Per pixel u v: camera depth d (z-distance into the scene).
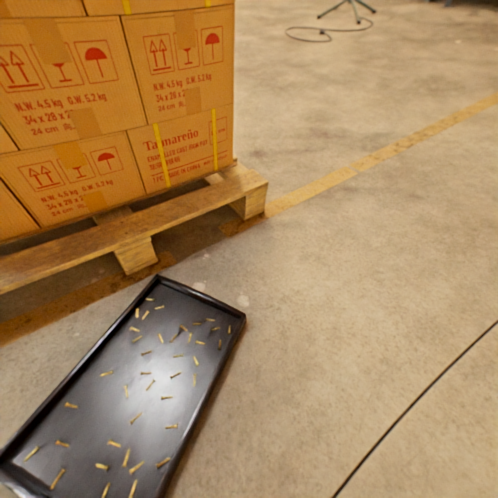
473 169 1.240
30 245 0.917
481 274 0.883
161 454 0.563
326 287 0.833
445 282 0.859
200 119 0.824
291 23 2.753
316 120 1.554
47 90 0.601
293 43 2.395
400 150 1.347
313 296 0.811
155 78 0.693
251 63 2.104
